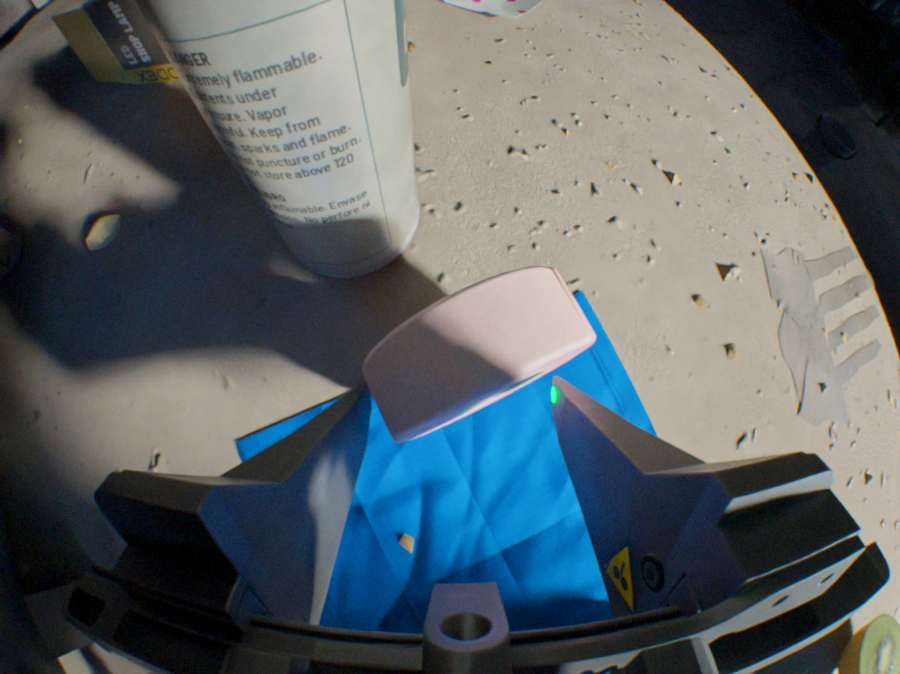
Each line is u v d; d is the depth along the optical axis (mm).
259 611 56
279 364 154
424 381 89
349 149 97
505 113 198
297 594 72
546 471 144
